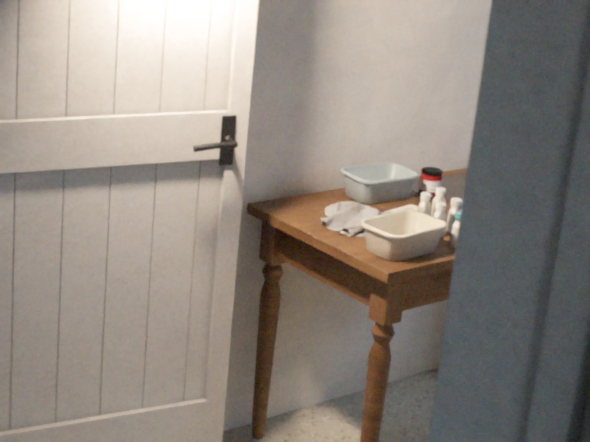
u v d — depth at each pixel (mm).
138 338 3413
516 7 828
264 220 3628
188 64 3211
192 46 3200
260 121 3642
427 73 4009
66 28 3025
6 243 3137
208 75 3249
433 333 4440
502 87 847
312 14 3637
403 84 3958
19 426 3328
